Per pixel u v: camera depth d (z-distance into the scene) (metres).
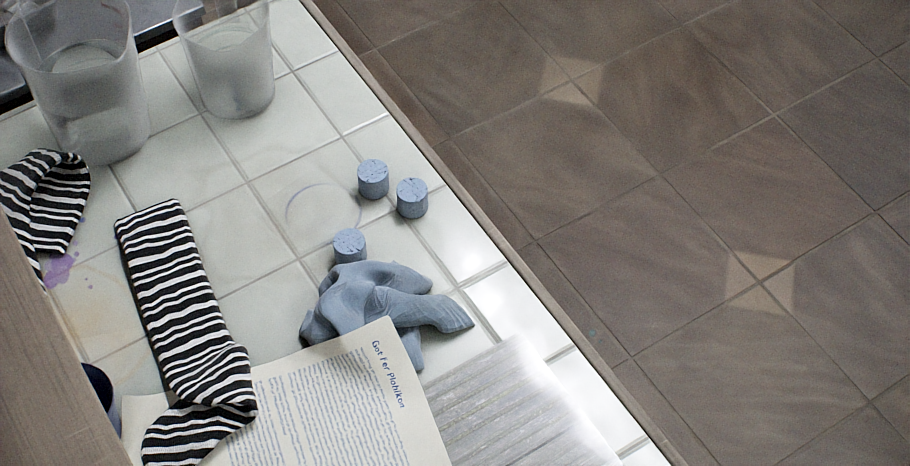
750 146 2.324
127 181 1.191
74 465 0.547
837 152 2.315
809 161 2.302
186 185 1.187
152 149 1.214
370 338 1.044
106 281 1.122
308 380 1.058
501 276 1.122
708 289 2.135
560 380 1.058
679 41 2.488
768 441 1.962
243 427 1.033
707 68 2.444
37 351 0.582
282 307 1.104
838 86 2.414
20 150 1.216
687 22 2.521
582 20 2.525
